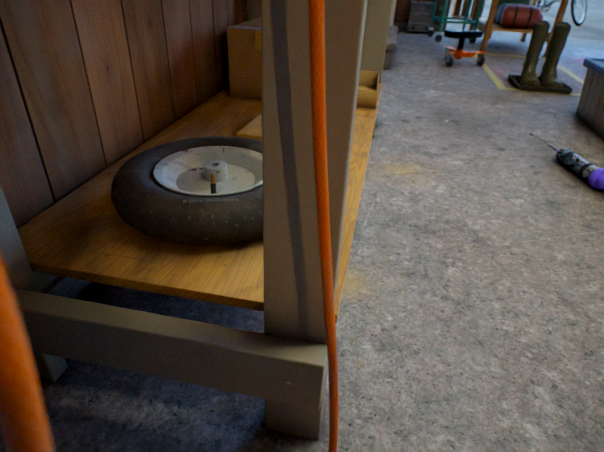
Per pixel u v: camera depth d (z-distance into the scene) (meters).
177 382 0.761
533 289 1.023
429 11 4.901
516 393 0.769
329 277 0.419
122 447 0.657
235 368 0.567
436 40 4.395
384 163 1.641
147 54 1.073
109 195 0.847
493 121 2.152
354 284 1.013
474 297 0.990
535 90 2.717
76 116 0.855
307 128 0.415
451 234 1.221
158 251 0.693
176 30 1.199
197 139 0.915
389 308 0.947
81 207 0.803
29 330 0.617
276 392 0.575
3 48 0.674
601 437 0.702
